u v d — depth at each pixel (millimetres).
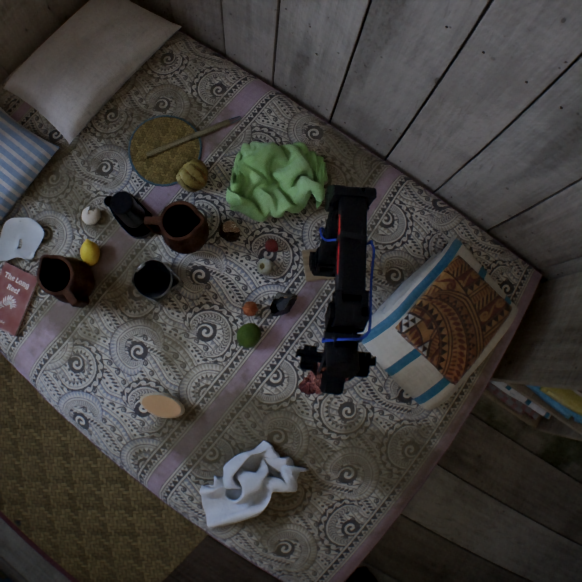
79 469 1444
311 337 1162
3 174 1244
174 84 1466
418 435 1042
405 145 1283
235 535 948
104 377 1118
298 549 926
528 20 680
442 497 1376
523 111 880
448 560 1259
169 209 1132
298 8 1112
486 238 1261
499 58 797
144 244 1265
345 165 1350
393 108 1189
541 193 1002
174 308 1197
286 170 1278
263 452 1012
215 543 1336
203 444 1050
